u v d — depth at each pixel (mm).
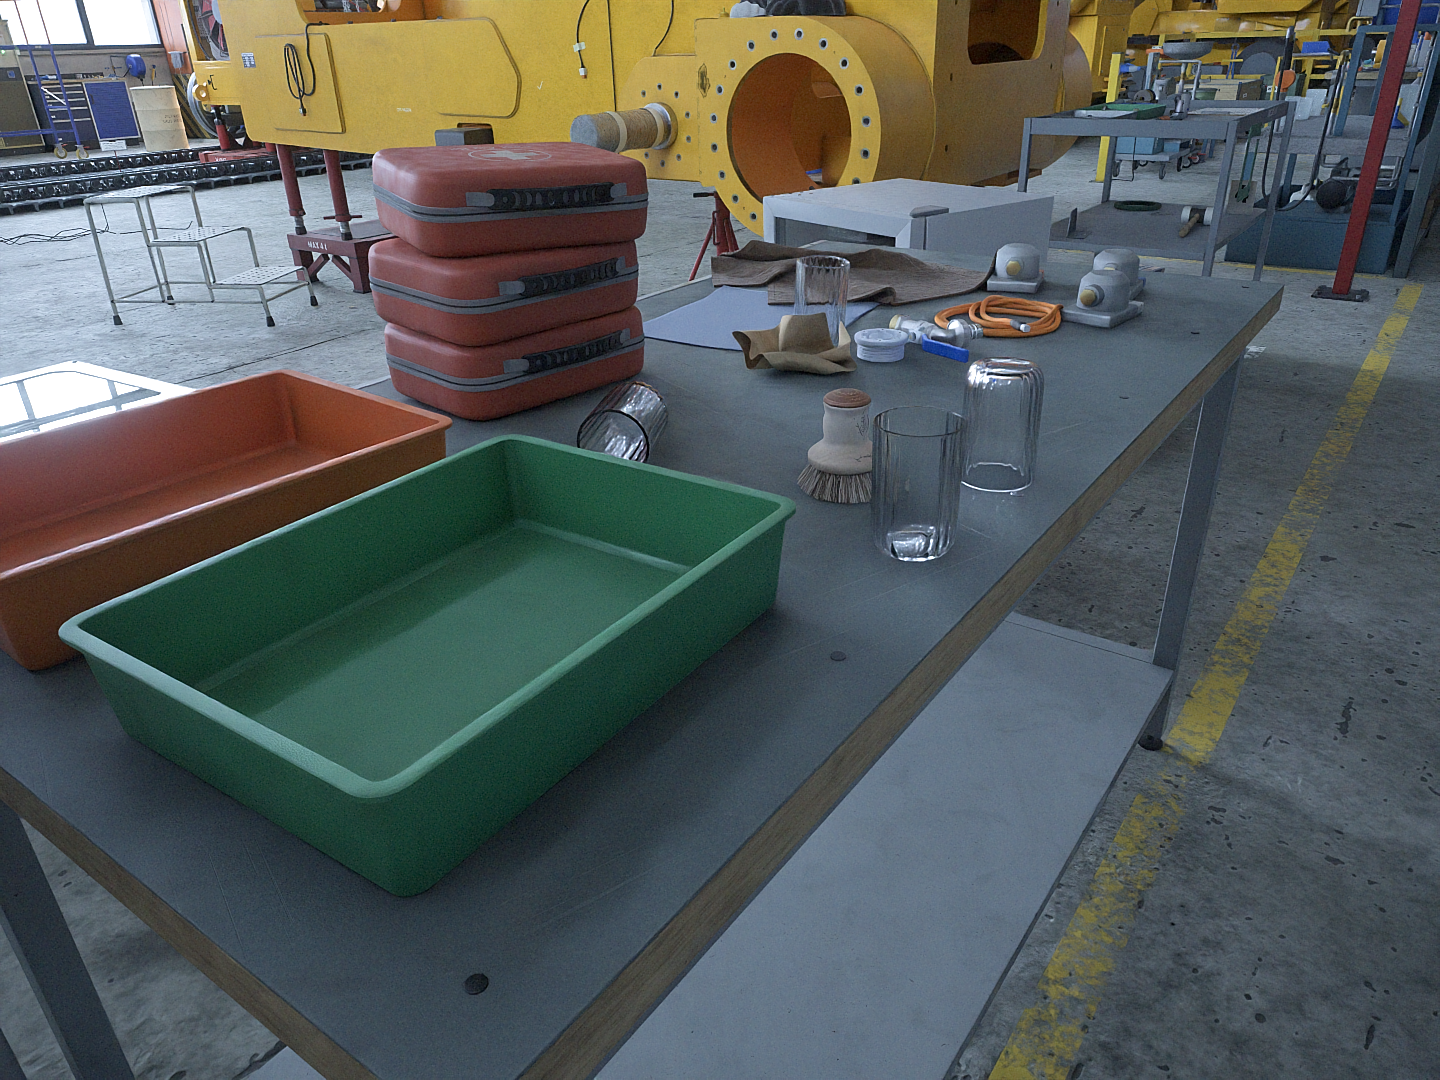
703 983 1213
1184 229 3399
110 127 14743
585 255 1063
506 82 4264
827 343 1217
